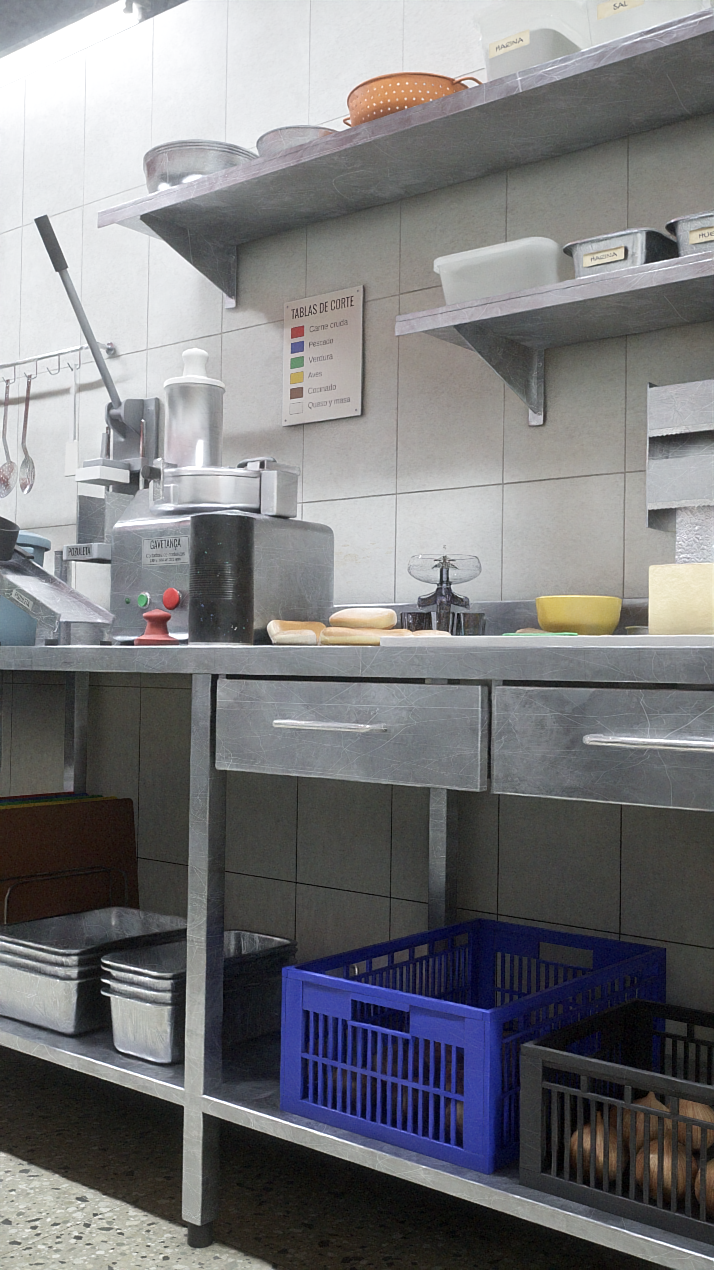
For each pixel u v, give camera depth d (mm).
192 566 1914
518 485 2330
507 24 2162
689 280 1881
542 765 1475
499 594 2349
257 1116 1767
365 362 2567
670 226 1870
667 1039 2116
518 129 2179
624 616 2159
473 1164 1575
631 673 1403
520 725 1495
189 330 2898
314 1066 1831
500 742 1512
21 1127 2311
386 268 2540
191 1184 1846
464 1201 2019
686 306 2014
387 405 2529
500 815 2335
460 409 2416
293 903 2649
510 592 2334
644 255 1895
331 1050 1727
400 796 2481
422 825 2446
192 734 1870
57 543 3181
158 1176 2099
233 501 2179
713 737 1345
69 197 3190
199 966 1848
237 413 2793
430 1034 1624
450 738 1558
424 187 2447
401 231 2518
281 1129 1738
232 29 2837
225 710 1805
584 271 1950
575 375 2261
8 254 3345
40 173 3268
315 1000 1748
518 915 2305
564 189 2286
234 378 2802
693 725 1359
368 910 2524
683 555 2033
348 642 1843
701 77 1979
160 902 2907
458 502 2414
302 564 2221
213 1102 1822
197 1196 1837
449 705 1560
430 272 2470
